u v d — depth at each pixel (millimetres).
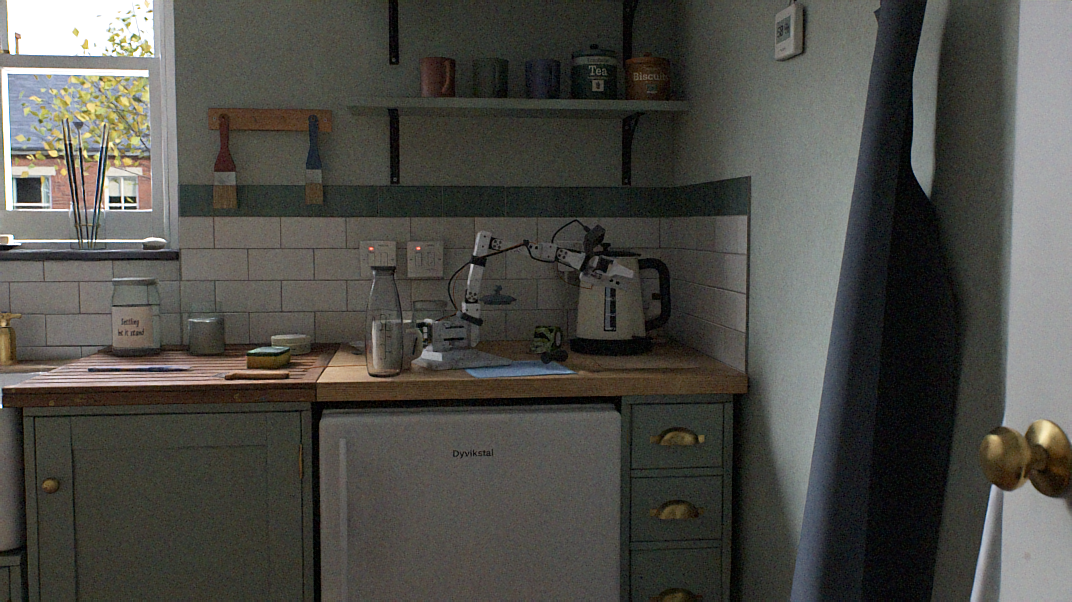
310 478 1851
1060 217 778
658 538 1936
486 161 2432
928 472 1250
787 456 1732
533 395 1863
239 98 2356
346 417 1796
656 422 1919
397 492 1806
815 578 1216
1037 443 809
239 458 1842
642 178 2479
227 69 2349
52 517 1804
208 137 2355
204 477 1837
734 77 2007
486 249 2032
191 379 1871
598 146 2461
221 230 2365
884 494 1323
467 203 2427
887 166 1157
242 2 2342
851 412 1184
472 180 2432
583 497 1846
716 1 2124
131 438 1810
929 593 1247
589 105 2251
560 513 1843
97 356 2196
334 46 2373
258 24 2350
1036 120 807
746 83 1934
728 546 1953
